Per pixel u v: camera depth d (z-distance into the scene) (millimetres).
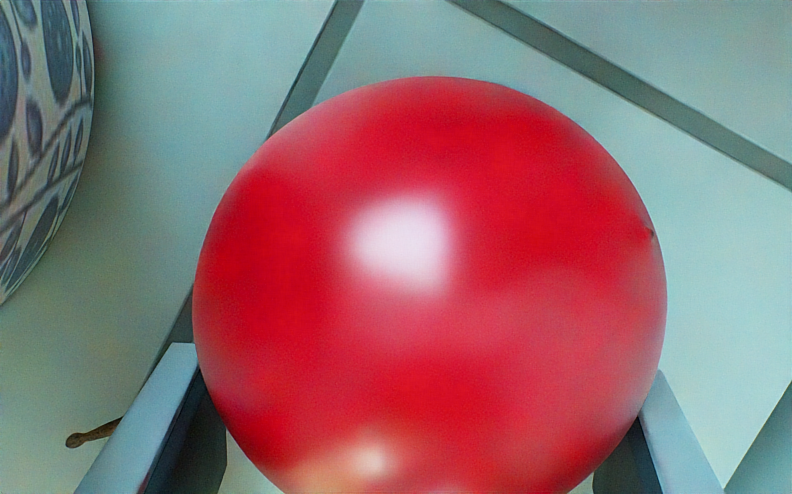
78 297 135
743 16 135
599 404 93
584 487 150
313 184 93
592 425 94
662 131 138
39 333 136
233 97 131
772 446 195
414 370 87
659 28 135
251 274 94
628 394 96
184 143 132
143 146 131
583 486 150
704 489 100
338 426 90
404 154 91
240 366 95
